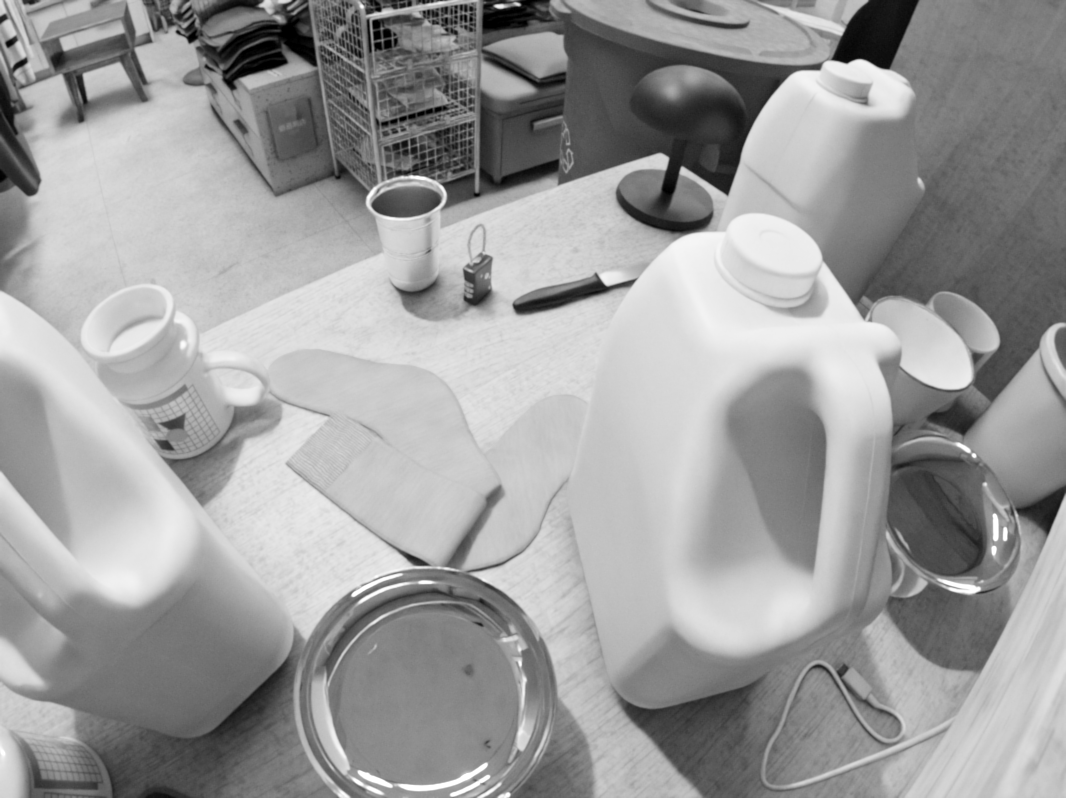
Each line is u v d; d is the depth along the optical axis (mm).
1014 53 412
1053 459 403
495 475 429
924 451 415
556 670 362
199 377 399
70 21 2132
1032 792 52
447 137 2183
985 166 493
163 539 212
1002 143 466
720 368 201
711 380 205
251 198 1995
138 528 210
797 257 217
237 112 1963
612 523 301
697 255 236
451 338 532
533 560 409
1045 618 77
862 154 387
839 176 398
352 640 302
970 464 403
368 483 431
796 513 223
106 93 2619
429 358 515
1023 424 421
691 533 217
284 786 298
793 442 213
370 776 259
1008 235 506
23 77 1680
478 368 513
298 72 1735
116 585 193
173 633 224
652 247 644
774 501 219
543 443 468
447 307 556
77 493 196
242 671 293
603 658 370
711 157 1182
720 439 206
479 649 310
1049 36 378
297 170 1989
